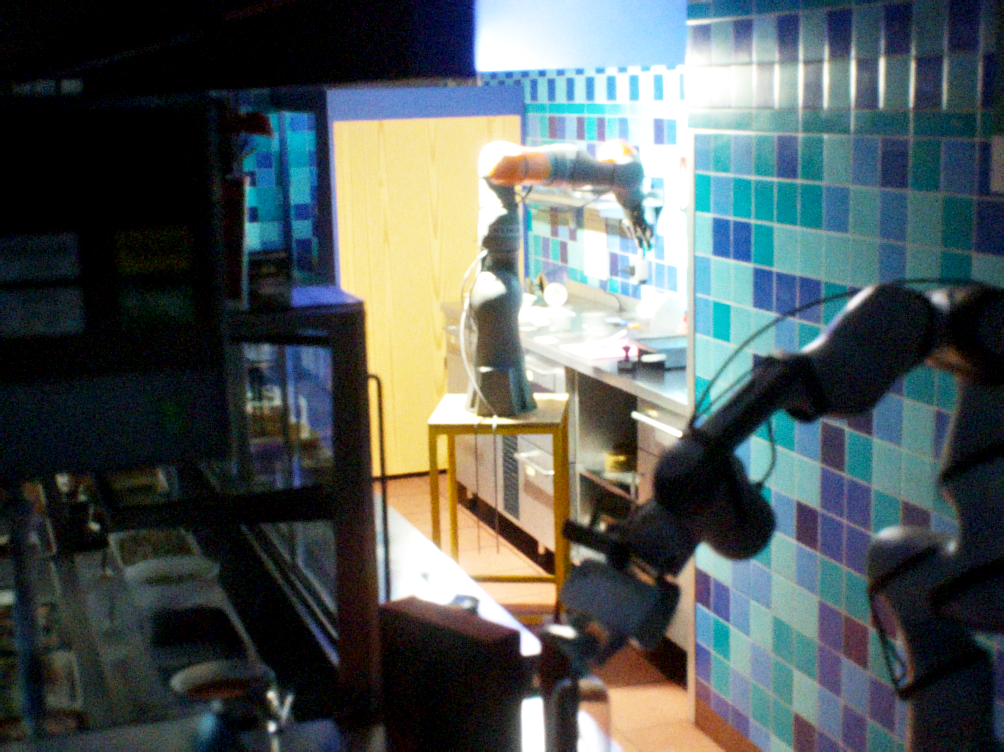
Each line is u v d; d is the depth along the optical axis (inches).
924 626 77.02
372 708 86.95
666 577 76.47
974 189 113.11
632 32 206.71
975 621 74.13
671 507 71.40
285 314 81.13
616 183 187.91
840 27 128.13
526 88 270.92
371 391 271.76
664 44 208.60
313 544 112.61
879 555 78.50
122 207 49.17
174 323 50.12
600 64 205.94
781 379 72.43
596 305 243.79
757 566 150.72
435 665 76.63
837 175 130.61
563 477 200.84
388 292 269.67
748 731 155.77
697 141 154.76
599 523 208.65
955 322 73.34
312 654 94.71
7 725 86.55
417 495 266.81
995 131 110.15
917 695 77.37
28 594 57.19
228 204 82.41
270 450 136.03
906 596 77.04
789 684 146.70
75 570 119.33
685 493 70.76
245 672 91.25
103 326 49.63
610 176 187.27
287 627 100.84
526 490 222.15
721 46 148.15
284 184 359.22
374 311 269.40
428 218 269.83
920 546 76.94
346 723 84.78
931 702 76.66
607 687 179.32
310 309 81.79
